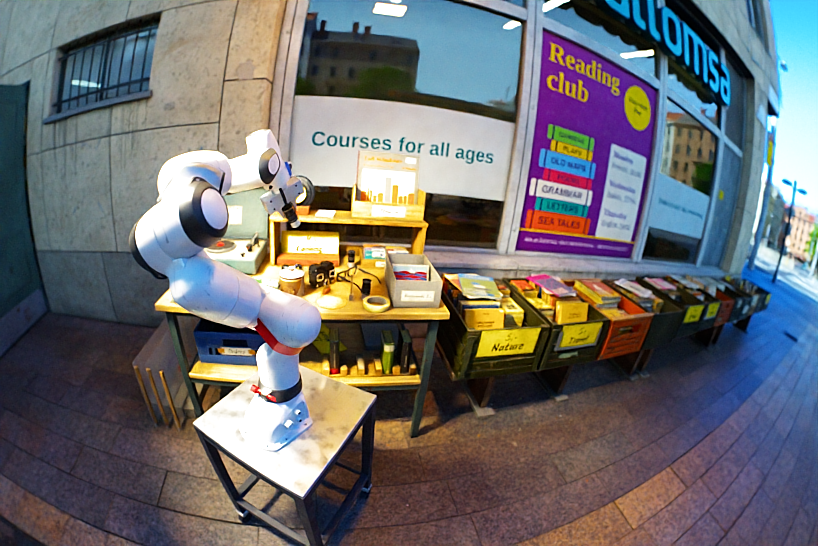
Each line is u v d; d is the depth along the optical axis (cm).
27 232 133.6
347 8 446.4
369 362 148.3
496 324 153.0
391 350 137.1
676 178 342.5
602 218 276.6
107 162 149.1
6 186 98.7
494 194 246.1
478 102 557.0
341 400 93.4
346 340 164.5
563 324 146.5
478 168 235.9
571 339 151.4
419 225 158.6
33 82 94.5
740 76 253.8
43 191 133.6
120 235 170.2
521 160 234.9
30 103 100.5
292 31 168.3
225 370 126.0
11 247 113.0
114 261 174.8
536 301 174.3
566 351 155.3
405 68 512.2
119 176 156.0
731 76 244.9
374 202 152.6
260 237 162.8
